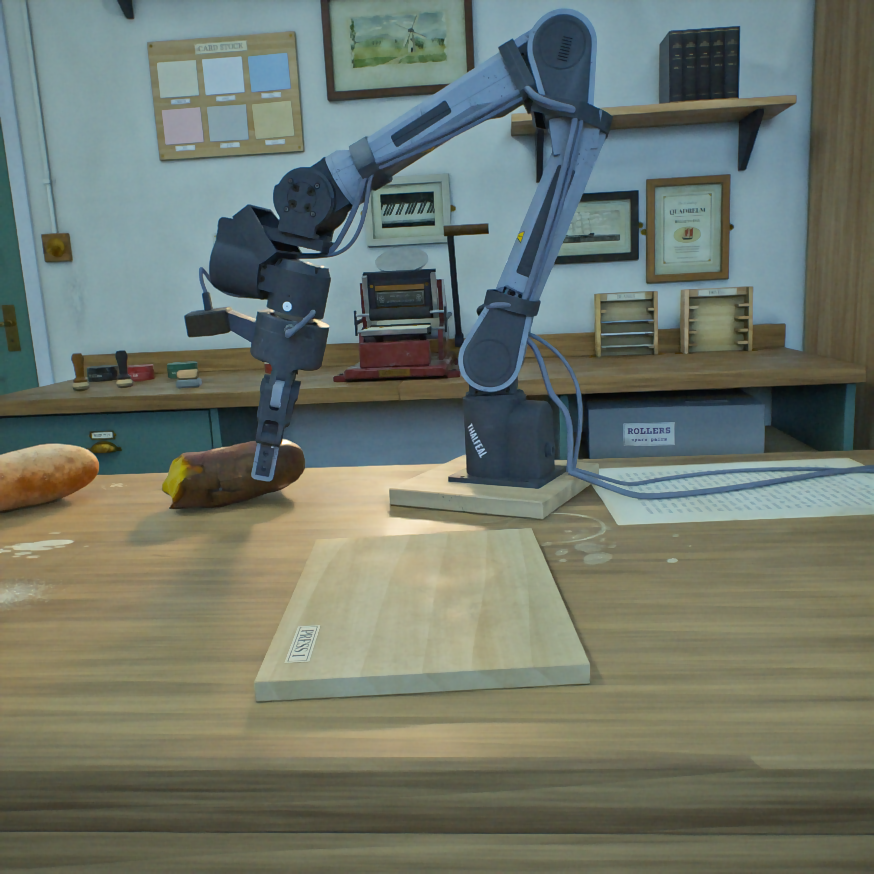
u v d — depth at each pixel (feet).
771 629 1.633
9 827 1.314
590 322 8.302
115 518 2.712
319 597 1.814
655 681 1.448
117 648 1.697
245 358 8.510
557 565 2.058
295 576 2.074
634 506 2.544
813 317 7.858
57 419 6.942
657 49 7.769
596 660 1.538
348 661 1.495
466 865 1.454
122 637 1.751
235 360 8.522
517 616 1.658
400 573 1.940
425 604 1.744
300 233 2.611
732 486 2.645
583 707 1.372
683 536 2.235
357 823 1.267
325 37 7.897
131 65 8.143
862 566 1.947
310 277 2.669
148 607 1.915
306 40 7.980
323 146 8.160
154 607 1.913
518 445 2.652
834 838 1.392
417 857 1.458
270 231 2.663
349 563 2.029
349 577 1.931
